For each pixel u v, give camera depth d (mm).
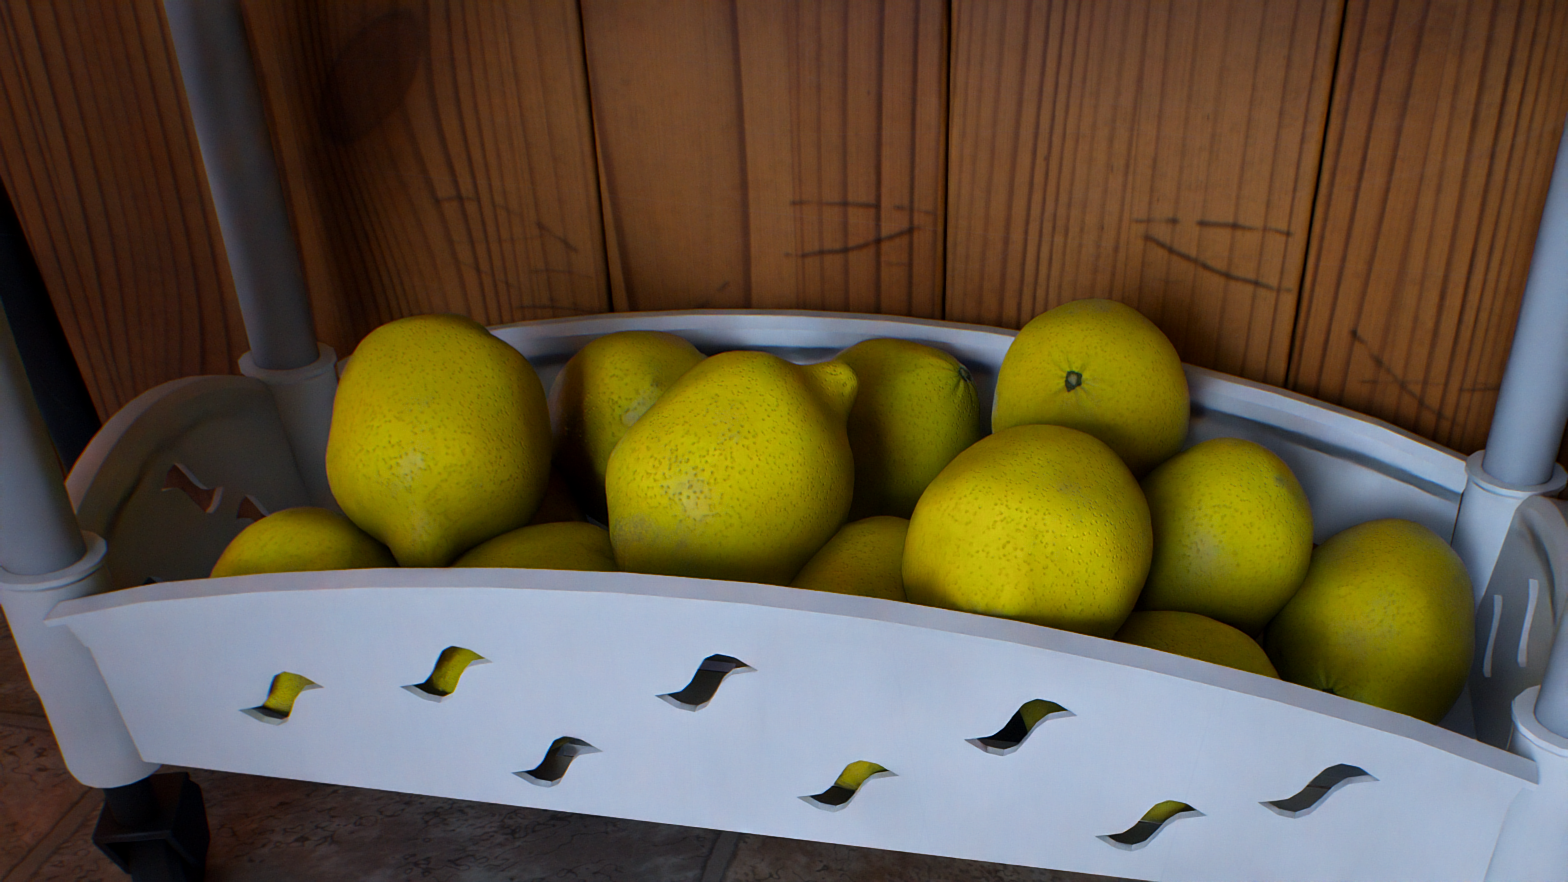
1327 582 536
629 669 485
